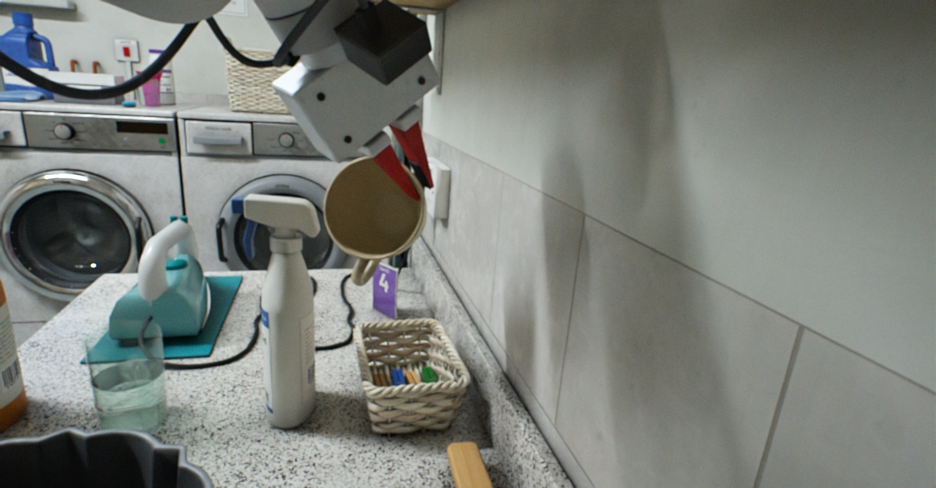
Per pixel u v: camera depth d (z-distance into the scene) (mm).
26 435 549
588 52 396
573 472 426
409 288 1021
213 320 823
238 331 803
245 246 551
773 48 232
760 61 239
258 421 596
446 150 870
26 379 645
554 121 456
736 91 253
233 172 1787
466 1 738
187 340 756
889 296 185
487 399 597
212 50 2251
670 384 304
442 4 817
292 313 547
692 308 285
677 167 296
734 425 256
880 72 187
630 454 345
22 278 1683
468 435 597
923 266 174
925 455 174
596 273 387
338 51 362
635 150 337
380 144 430
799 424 221
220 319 828
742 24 249
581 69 407
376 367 709
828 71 207
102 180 1673
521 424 495
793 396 224
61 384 640
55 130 1598
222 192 1798
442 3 808
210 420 592
